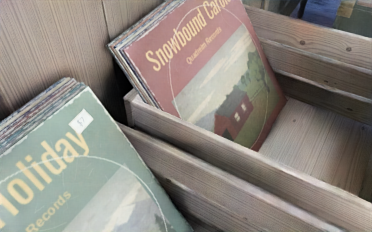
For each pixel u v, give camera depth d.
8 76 0.395
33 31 0.401
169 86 0.525
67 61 0.463
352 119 0.735
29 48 0.405
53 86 0.418
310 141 0.701
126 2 0.527
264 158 0.435
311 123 0.736
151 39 0.509
